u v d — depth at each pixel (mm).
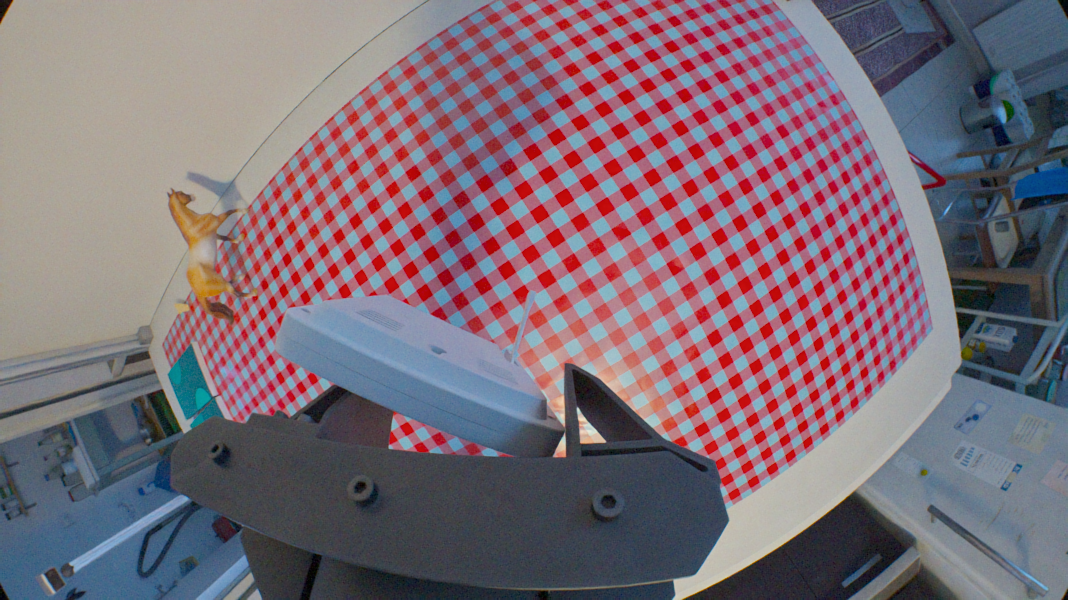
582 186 402
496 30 387
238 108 340
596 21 373
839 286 378
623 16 368
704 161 383
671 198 393
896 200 348
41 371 223
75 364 311
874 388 384
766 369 402
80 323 304
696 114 376
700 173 385
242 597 604
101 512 810
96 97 137
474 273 426
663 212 396
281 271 456
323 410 101
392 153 420
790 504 419
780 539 430
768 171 374
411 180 421
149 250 386
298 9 270
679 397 418
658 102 380
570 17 375
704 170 384
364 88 413
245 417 502
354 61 410
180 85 229
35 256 158
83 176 180
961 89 858
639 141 389
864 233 364
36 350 216
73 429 741
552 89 391
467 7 386
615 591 54
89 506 752
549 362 429
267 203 448
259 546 56
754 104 364
